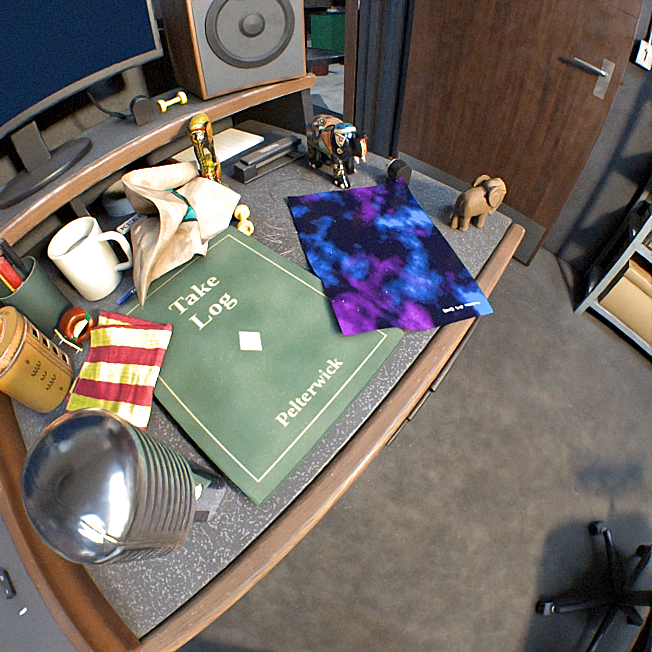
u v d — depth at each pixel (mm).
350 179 543
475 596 678
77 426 113
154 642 166
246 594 708
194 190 428
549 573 678
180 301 362
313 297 363
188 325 342
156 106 478
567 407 1019
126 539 97
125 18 277
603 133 918
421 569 749
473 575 720
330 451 285
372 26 1172
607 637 446
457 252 436
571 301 1320
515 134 1068
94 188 601
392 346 327
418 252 433
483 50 904
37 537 171
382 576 744
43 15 180
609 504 774
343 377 307
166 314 351
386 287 396
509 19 731
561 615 571
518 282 1383
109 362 313
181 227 400
